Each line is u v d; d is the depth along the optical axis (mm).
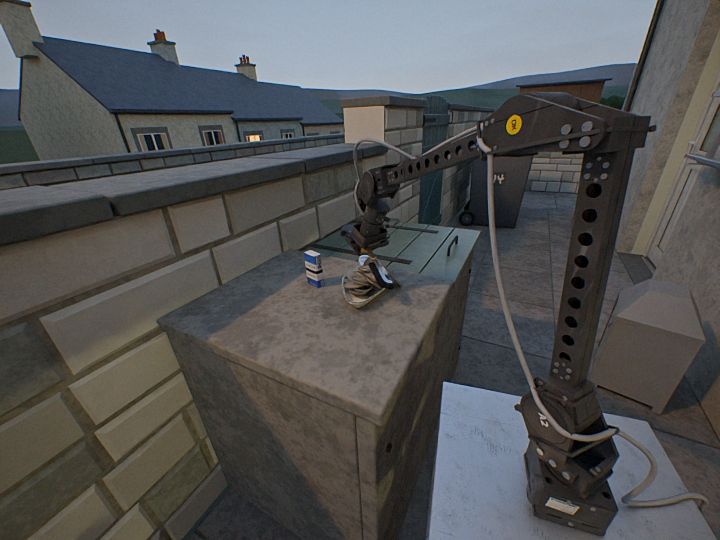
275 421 760
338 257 1193
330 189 1452
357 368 631
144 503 908
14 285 578
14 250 573
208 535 1061
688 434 1332
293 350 688
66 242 634
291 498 927
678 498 456
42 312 629
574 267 362
